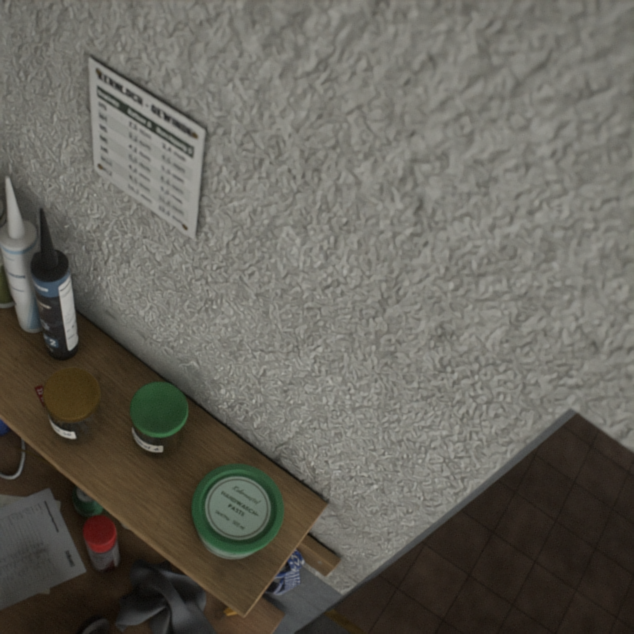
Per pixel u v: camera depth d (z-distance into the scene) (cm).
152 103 67.0
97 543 133.0
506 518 276.1
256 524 92.1
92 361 107.3
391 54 49.1
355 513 101.8
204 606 152.0
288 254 71.2
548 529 277.0
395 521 96.2
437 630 247.4
